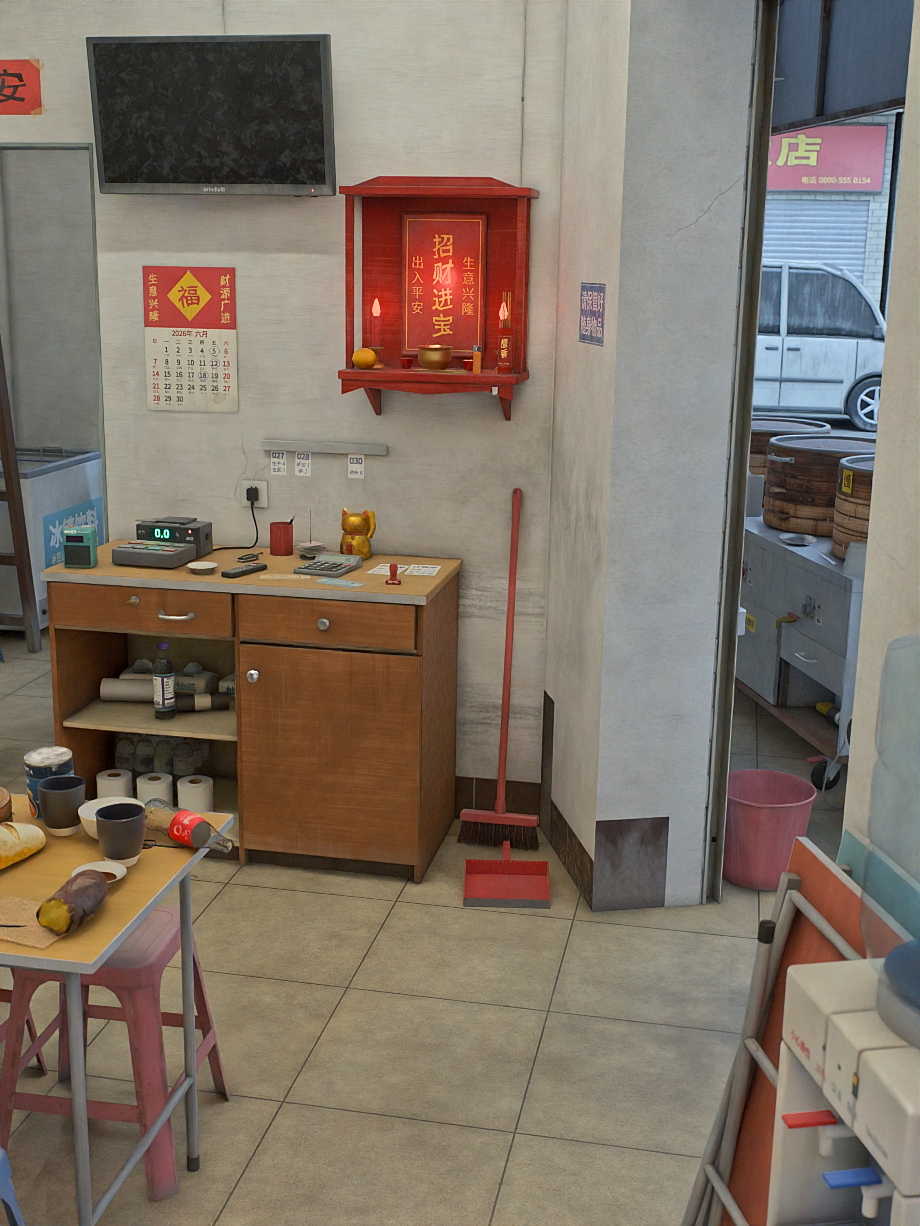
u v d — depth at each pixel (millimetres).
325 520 4405
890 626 2182
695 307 3566
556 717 4245
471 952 3668
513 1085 3076
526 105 4007
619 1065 3161
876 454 2212
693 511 3693
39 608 6501
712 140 3475
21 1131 2881
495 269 4114
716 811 3967
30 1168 2765
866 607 2258
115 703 4376
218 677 4581
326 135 4005
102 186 4183
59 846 2507
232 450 4412
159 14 4150
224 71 3998
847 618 4622
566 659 4111
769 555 5238
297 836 4090
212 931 3756
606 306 3624
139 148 4122
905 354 2114
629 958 3652
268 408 4358
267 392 4347
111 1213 2639
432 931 3779
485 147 4055
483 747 4474
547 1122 2945
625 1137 2899
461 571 4356
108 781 4329
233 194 4116
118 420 4463
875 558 2224
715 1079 3113
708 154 3482
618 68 3471
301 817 4073
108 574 4033
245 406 4371
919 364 2074
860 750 2292
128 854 2411
